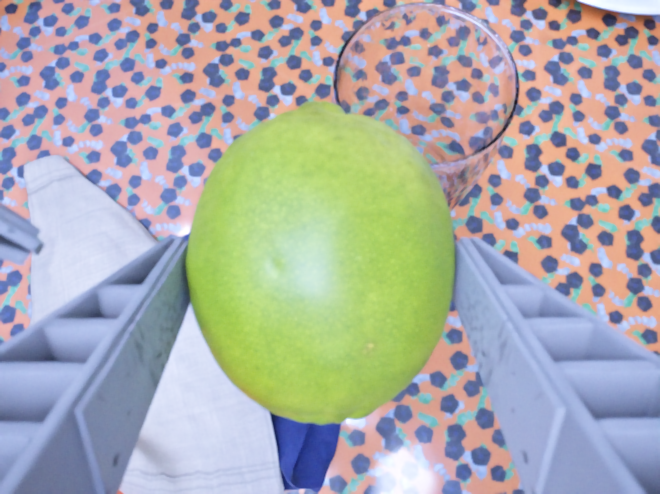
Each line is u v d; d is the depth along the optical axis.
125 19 0.427
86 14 0.430
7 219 0.069
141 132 0.402
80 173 0.386
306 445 0.334
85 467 0.065
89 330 0.079
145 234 0.363
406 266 0.094
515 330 0.080
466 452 0.341
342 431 0.346
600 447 0.056
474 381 0.352
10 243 0.072
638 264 0.367
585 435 0.059
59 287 0.361
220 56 0.416
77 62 0.419
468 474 0.338
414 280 0.095
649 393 0.072
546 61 0.407
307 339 0.090
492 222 0.377
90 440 0.065
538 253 0.371
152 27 0.425
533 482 0.071
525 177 0.385
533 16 0.417
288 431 0.329
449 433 0.344
